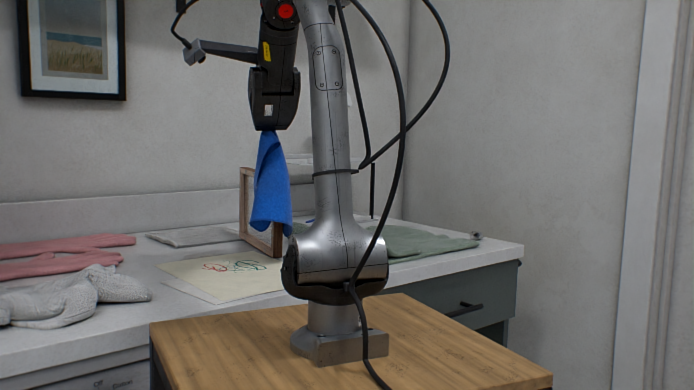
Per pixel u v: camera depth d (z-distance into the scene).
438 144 1.932
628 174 1.487
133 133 1.437
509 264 1.419
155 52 1.449
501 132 1.751
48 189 1.331
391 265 1.194
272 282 1.046
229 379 0.628
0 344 0.752
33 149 1.302
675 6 1.372
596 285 1.567
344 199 0.705
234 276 1.076
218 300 0.940
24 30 1.246
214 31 1.541
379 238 0.711
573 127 1.585
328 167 0.705
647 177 1.440
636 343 1.487
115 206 1.411
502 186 1.761
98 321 0.838
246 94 1.623
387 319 0.825
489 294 1.380
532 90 1.667
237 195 1.620
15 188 1.289
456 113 1.869
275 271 1.118
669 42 1.385
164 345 0.715
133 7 1.404
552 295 1.664
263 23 0.997
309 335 0.698
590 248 1.572
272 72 1.044
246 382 0.622
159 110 1.472
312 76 0.725
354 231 0.702
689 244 1.455
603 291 1.554
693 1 1.388
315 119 0.718
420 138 1.988
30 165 1.302
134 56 1.418
